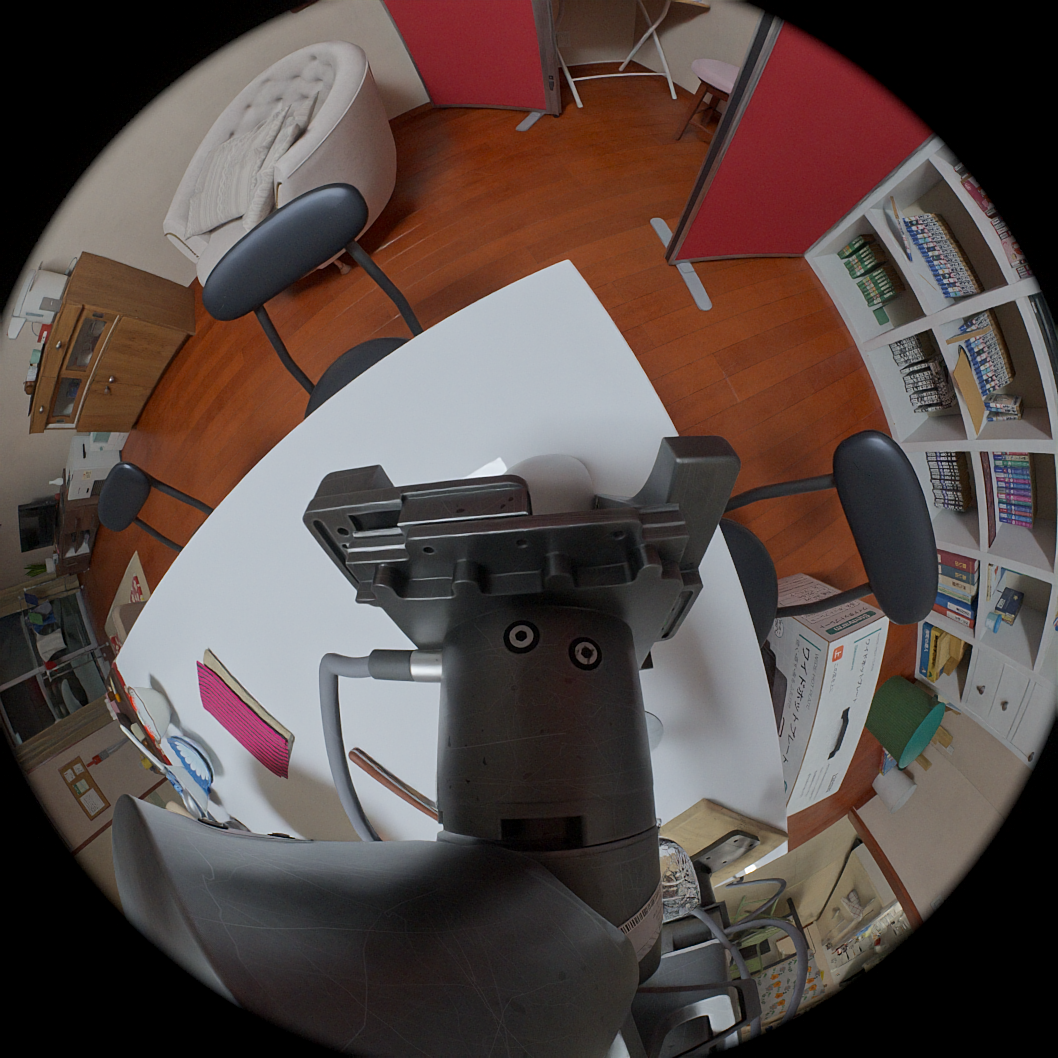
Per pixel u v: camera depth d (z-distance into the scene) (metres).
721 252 0.740
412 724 0.280
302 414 0.992
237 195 0.433
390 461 0.253
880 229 0.356
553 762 0.061
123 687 0.978
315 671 0.286
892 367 0.717
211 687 0.308
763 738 0.249
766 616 0.485
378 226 0.890
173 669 0.334
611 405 0.233
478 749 0.066
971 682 0.430
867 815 0.808
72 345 0.366
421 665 0.101
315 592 0.274
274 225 0.262
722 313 0.826
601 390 0.233
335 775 0.097
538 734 0.065
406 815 0.302
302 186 0.416
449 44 0.344
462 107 0.772
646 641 0.107
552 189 0.821
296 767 0.315
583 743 0.064
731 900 1.114
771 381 0.834
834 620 0.573
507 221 0.854
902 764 0.573
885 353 0.715
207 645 0.308
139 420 1.122
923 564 0.232
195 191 0.373
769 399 0.843
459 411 0.244
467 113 0.778
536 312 0.230
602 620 0.087
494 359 0.237
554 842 0.057
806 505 0.863
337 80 0.223
